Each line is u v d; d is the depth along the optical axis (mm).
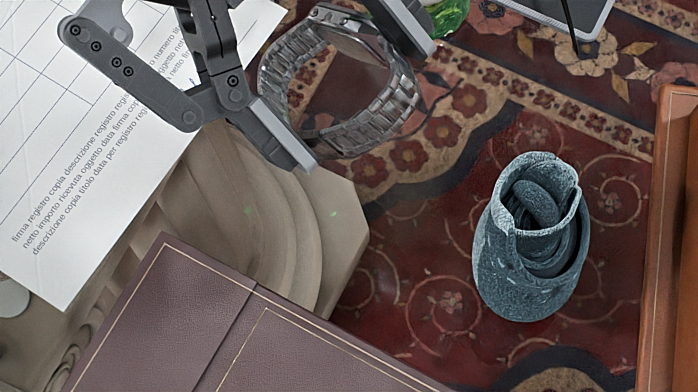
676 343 582
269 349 591
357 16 455
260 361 589
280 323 595
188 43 437
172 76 646
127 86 409
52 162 631
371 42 457
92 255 611
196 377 584
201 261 604
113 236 614
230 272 602
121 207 620
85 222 618
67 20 407
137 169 627
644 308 594
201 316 595
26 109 642
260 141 436
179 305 597
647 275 599
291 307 598
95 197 623
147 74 411
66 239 615
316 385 585
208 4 409
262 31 654
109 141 634
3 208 622
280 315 597
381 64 470
